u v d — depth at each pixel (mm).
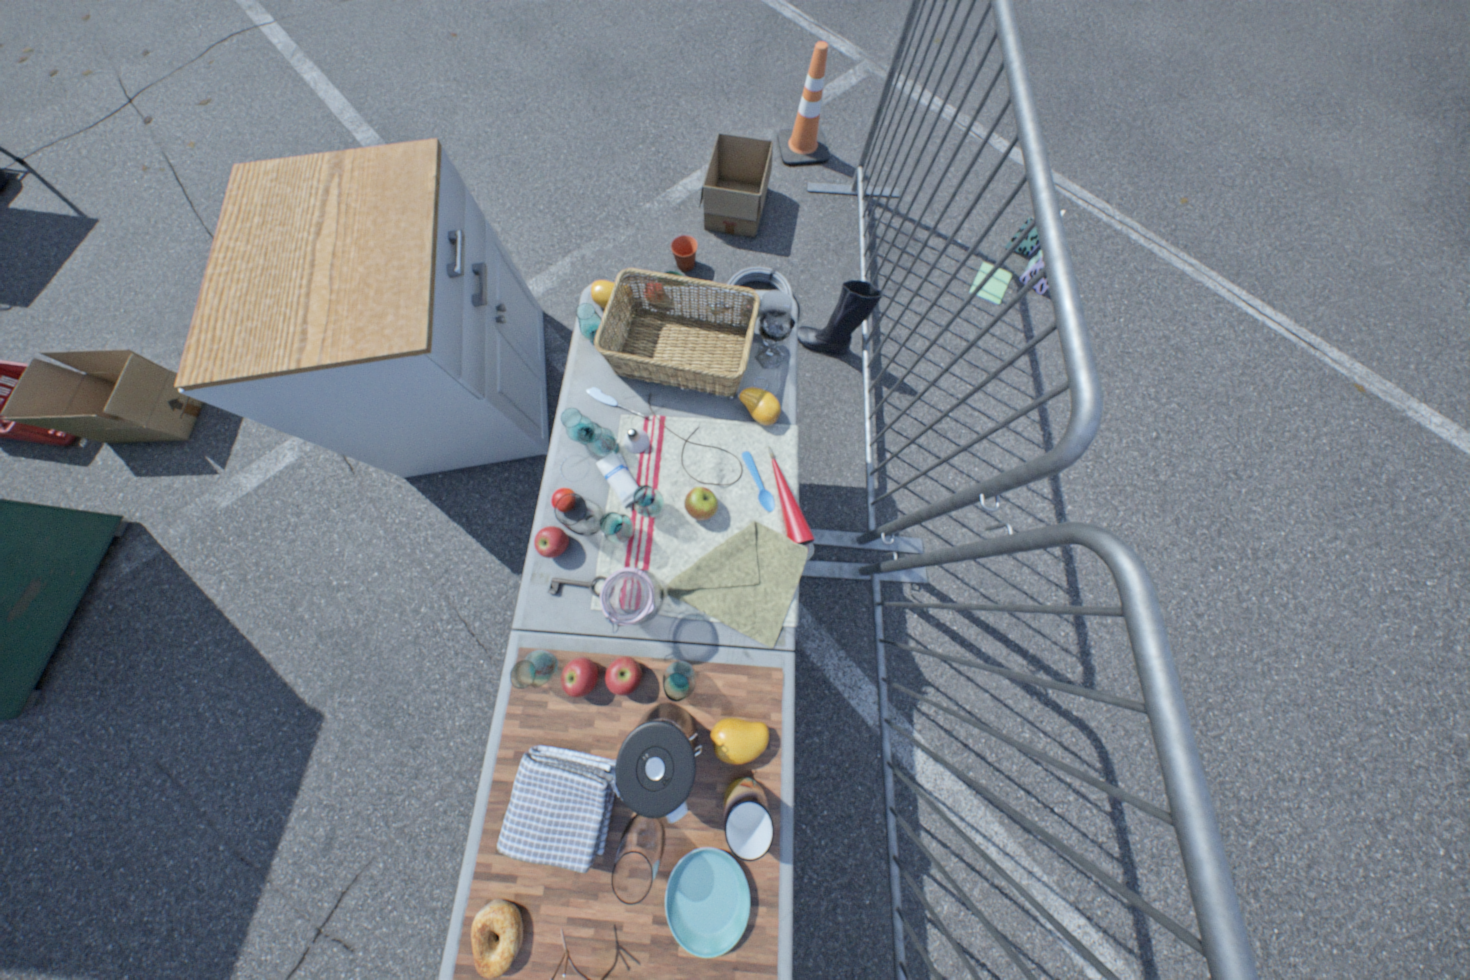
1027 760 1412
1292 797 1376
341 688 1489
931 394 1850
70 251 2127
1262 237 2126
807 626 1548
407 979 1242
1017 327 1960
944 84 2509
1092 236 2132
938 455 1759
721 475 956
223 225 1152
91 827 1363
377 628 1552
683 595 872
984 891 1302
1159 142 2345
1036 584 1592
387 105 2468
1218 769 1401
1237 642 1525
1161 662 511
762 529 913
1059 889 1303
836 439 1784
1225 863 448
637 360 916
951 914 1285
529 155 2332
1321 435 1781
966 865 1322
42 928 1282
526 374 1654
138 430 1680
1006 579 1599
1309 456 1752
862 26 2691
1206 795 467
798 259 2092
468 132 2393
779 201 2216
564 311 1998
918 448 1770
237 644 1536
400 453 1523
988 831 1350
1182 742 485
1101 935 1267
